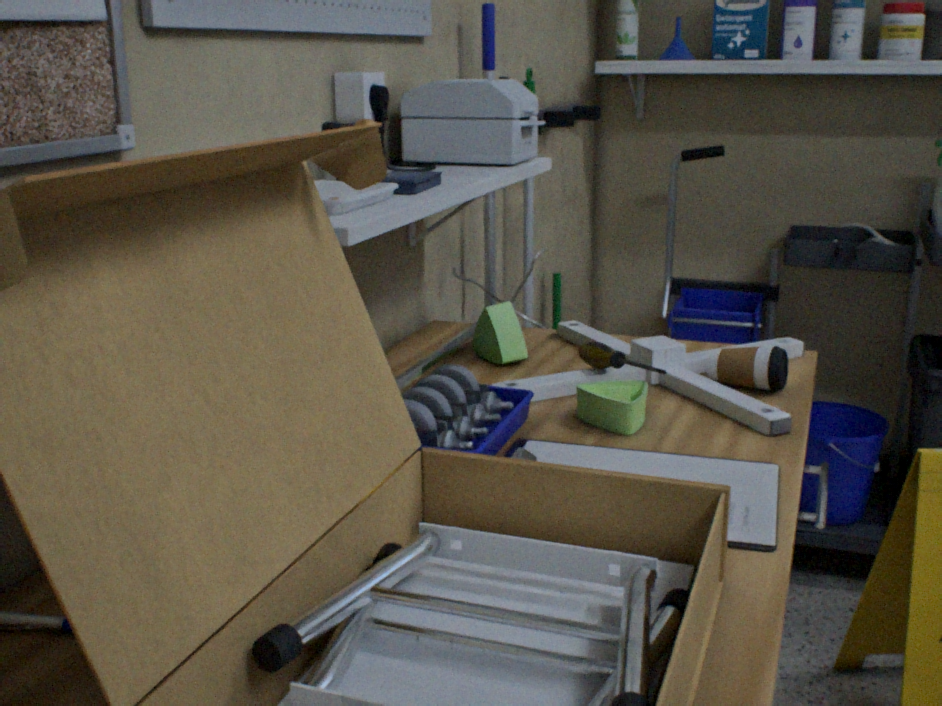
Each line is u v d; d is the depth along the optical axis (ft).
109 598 1.988
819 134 9.059
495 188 4.750
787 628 7.947
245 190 2.807
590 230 9.889
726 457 3.985
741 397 4.438
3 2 2.768
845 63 8.116
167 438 2.261
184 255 2.494
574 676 2.436
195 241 2.548
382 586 2.597
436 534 2.897
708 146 9.419
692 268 9.782
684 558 3.037
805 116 9.058
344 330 3.061
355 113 4.744
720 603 2.923
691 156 8.800
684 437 4.198
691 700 2.467
